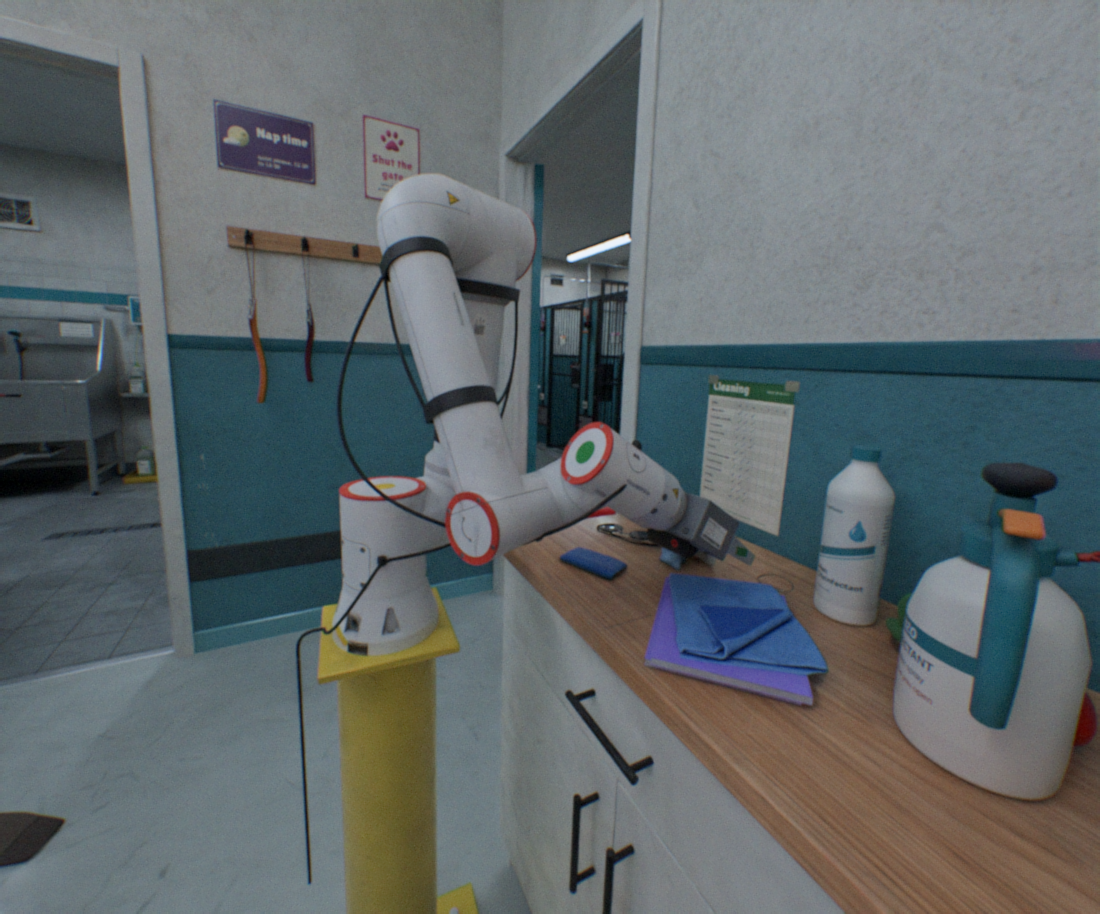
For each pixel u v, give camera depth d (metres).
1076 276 0.546
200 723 1.464
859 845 0.354
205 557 1.770
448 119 1.954
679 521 0.585
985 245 0.617
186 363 1.662
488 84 2.010
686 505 0.588
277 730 1.447
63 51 1.403
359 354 1.925
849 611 0.651
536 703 0.855
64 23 1.406
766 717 0.479
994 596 0.348
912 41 0.681
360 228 1.859
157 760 1.329
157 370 1.616
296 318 1.801
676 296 1.134
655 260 1.196
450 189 0.572
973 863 0.343
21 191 3.673
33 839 1.095
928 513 0.687
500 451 0.512
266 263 1.730
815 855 0.353
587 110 1.618
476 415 0.508
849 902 0.331
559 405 6.156
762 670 0.524
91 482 3.607
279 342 1.781
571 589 0.733
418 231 0.533
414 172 1.918
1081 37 0.535
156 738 1.403
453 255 0.602
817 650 0.554
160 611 2.075
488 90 2.013
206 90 1.580
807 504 0.854
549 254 6.778
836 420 0.801
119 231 3.973
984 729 0.394
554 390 5.952
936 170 0.662
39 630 1.910
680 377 1.133
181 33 1.530
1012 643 0.340
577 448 0.544
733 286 0.982
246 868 1.060
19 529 2.930
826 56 0.792
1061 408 0.561
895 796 0.395
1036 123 0.570
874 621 0.657
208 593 1.797
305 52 1.693
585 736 0.701
